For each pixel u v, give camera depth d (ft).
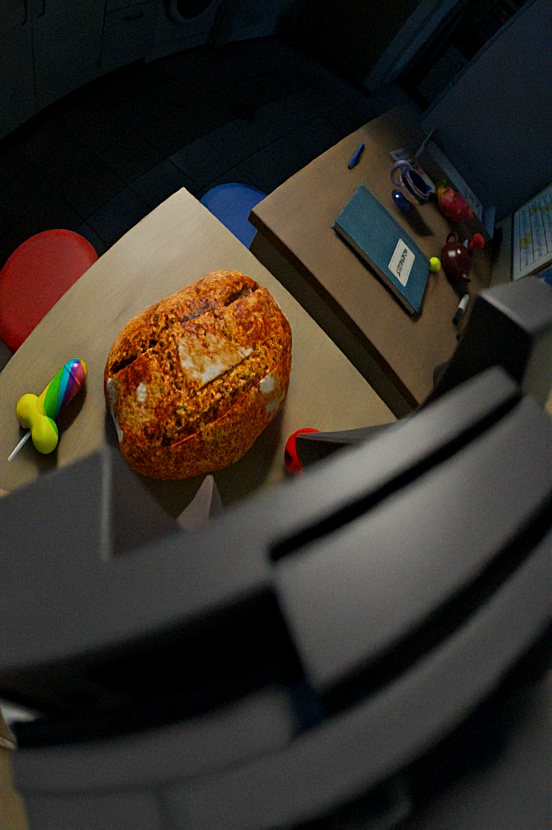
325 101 6.374
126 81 4.218
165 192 4.135
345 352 2.021
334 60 6.964
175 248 1.427
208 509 0.278
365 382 1.731
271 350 1.225
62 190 3.467
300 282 1.849
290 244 1.710
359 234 1.882
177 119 4.487
